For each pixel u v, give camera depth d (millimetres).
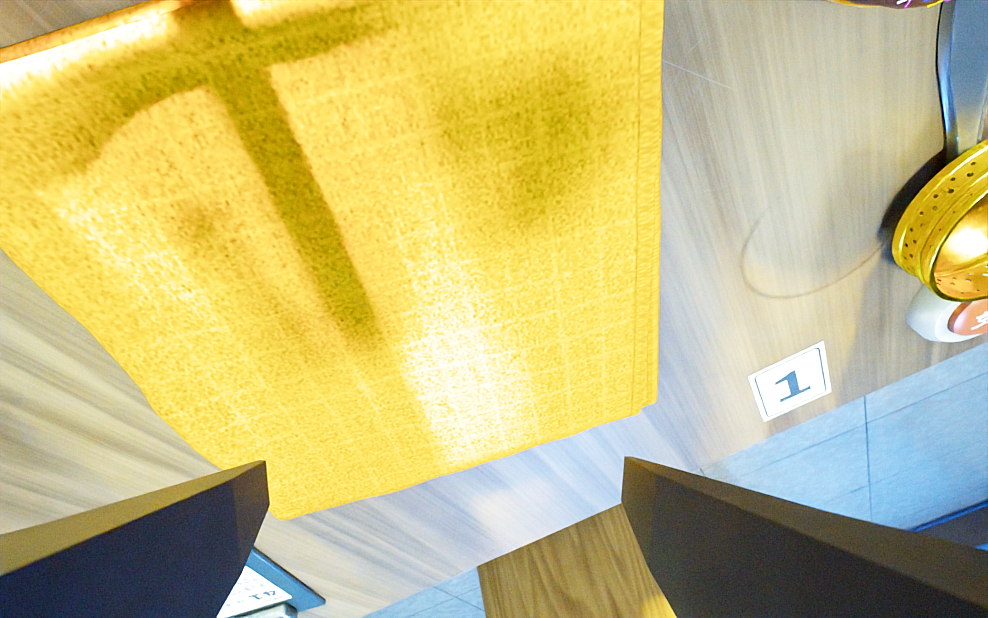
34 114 140
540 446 316
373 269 195
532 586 1440
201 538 76
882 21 181
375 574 390
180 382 213
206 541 77
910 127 211
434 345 228
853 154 215
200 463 272
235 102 149
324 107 154
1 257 182
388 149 167
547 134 172
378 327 215
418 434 266
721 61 180
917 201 223
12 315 197
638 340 246
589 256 207
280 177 165
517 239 197
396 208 181
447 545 379
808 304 272
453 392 249
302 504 289
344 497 292
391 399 247
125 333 192
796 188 221
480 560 405
